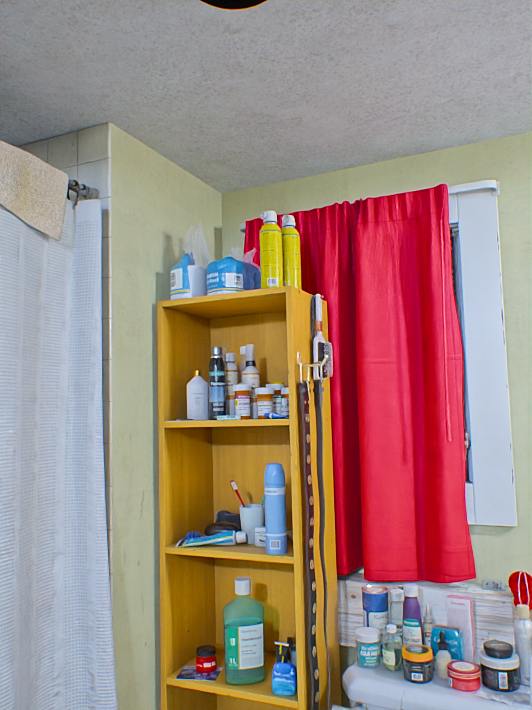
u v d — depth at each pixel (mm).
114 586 1556
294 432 1561
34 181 1432
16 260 1386
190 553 1665
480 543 1760
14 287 1374
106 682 1453
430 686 1477
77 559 1500
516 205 1784
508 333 1768
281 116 1649
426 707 1432
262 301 1723
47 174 1468
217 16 1232
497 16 1257
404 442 1784
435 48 1361
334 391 1850
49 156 1736
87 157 1677
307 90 1521
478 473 1757
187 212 1989
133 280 1706
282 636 1823
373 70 1441
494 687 1446
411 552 1756
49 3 1182
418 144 1846
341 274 1904
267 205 2126
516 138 1798
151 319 1772
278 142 1806
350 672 1578
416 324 1827
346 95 1550
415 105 1610
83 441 1521
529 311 1749
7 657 1277
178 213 1940
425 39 1327
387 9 1225
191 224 2007
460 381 1742
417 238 1839
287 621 1820
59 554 1481
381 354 1807
